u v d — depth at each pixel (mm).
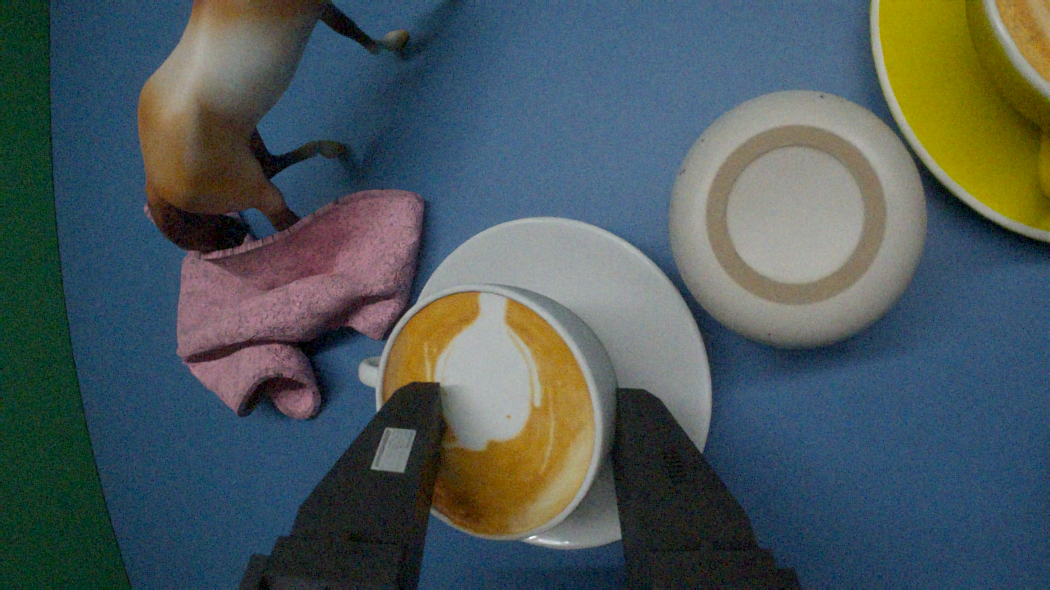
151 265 425
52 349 505
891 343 198
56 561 451
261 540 380
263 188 245
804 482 215
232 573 404
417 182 293
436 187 288
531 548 276
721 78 221
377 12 300
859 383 204
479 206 277
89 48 483
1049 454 169
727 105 221
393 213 282
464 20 274
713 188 162
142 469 462
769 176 155
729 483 230
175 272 407
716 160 161
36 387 481
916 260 143
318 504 154
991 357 180
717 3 218
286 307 279
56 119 528
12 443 446
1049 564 169
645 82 236
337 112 317
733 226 161
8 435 444
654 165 237
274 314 281
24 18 518
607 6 240
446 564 302
